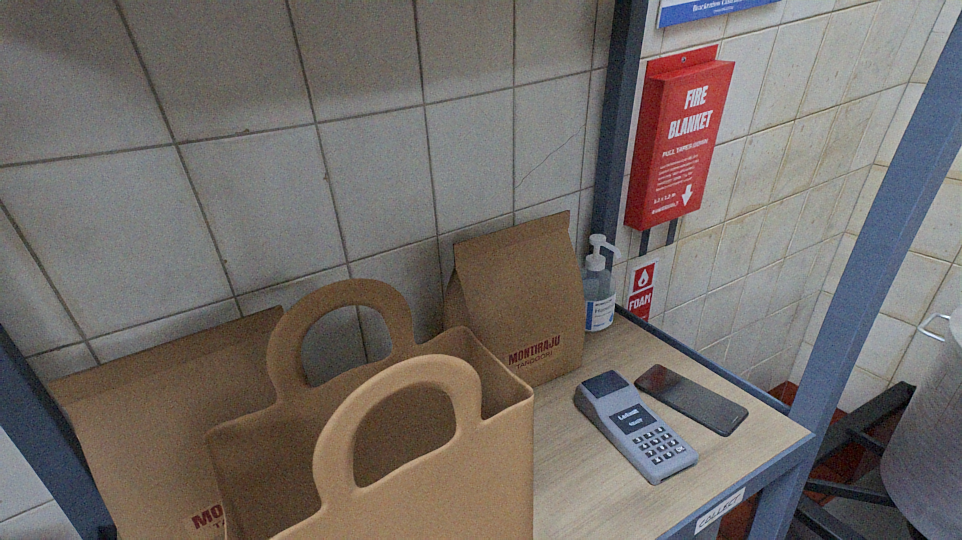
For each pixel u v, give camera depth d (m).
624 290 1.185
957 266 1.442
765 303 1.576
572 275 0.795
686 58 0.955
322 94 0.652
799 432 0.760
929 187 0.576
